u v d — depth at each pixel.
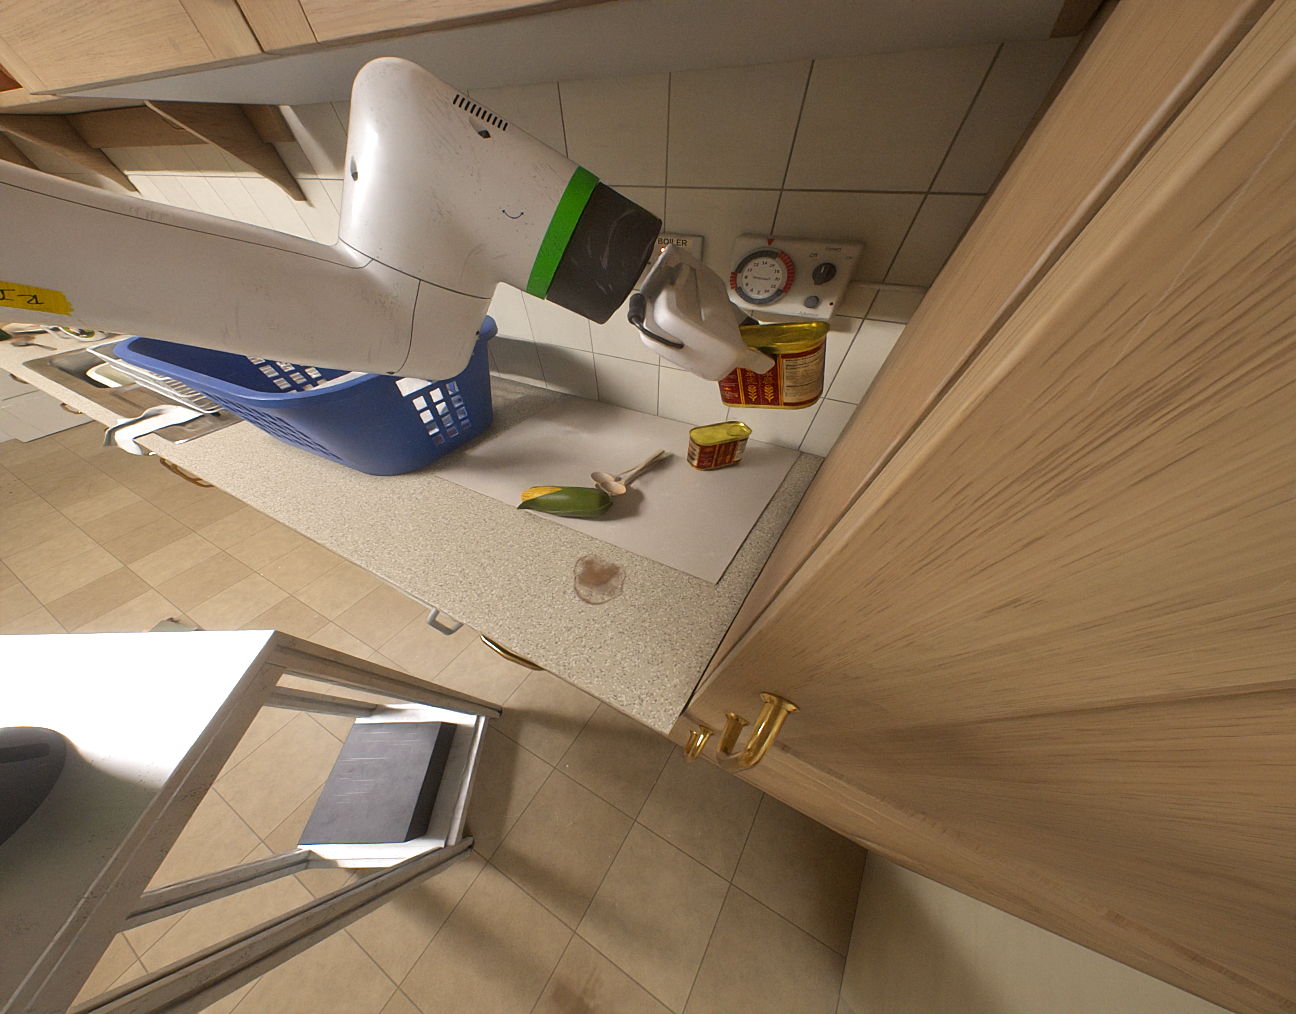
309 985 0.787
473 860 0.921
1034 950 0.510
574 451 0.743
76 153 0.983
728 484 0.664
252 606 1.440
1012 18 0.250
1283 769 0.084
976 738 0.149
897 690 0.134
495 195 0.236
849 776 0.297
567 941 0.825
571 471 0.697
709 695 0.294
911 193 0.406
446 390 0.648
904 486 0.067
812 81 0.377
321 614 1.414
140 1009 0.319
